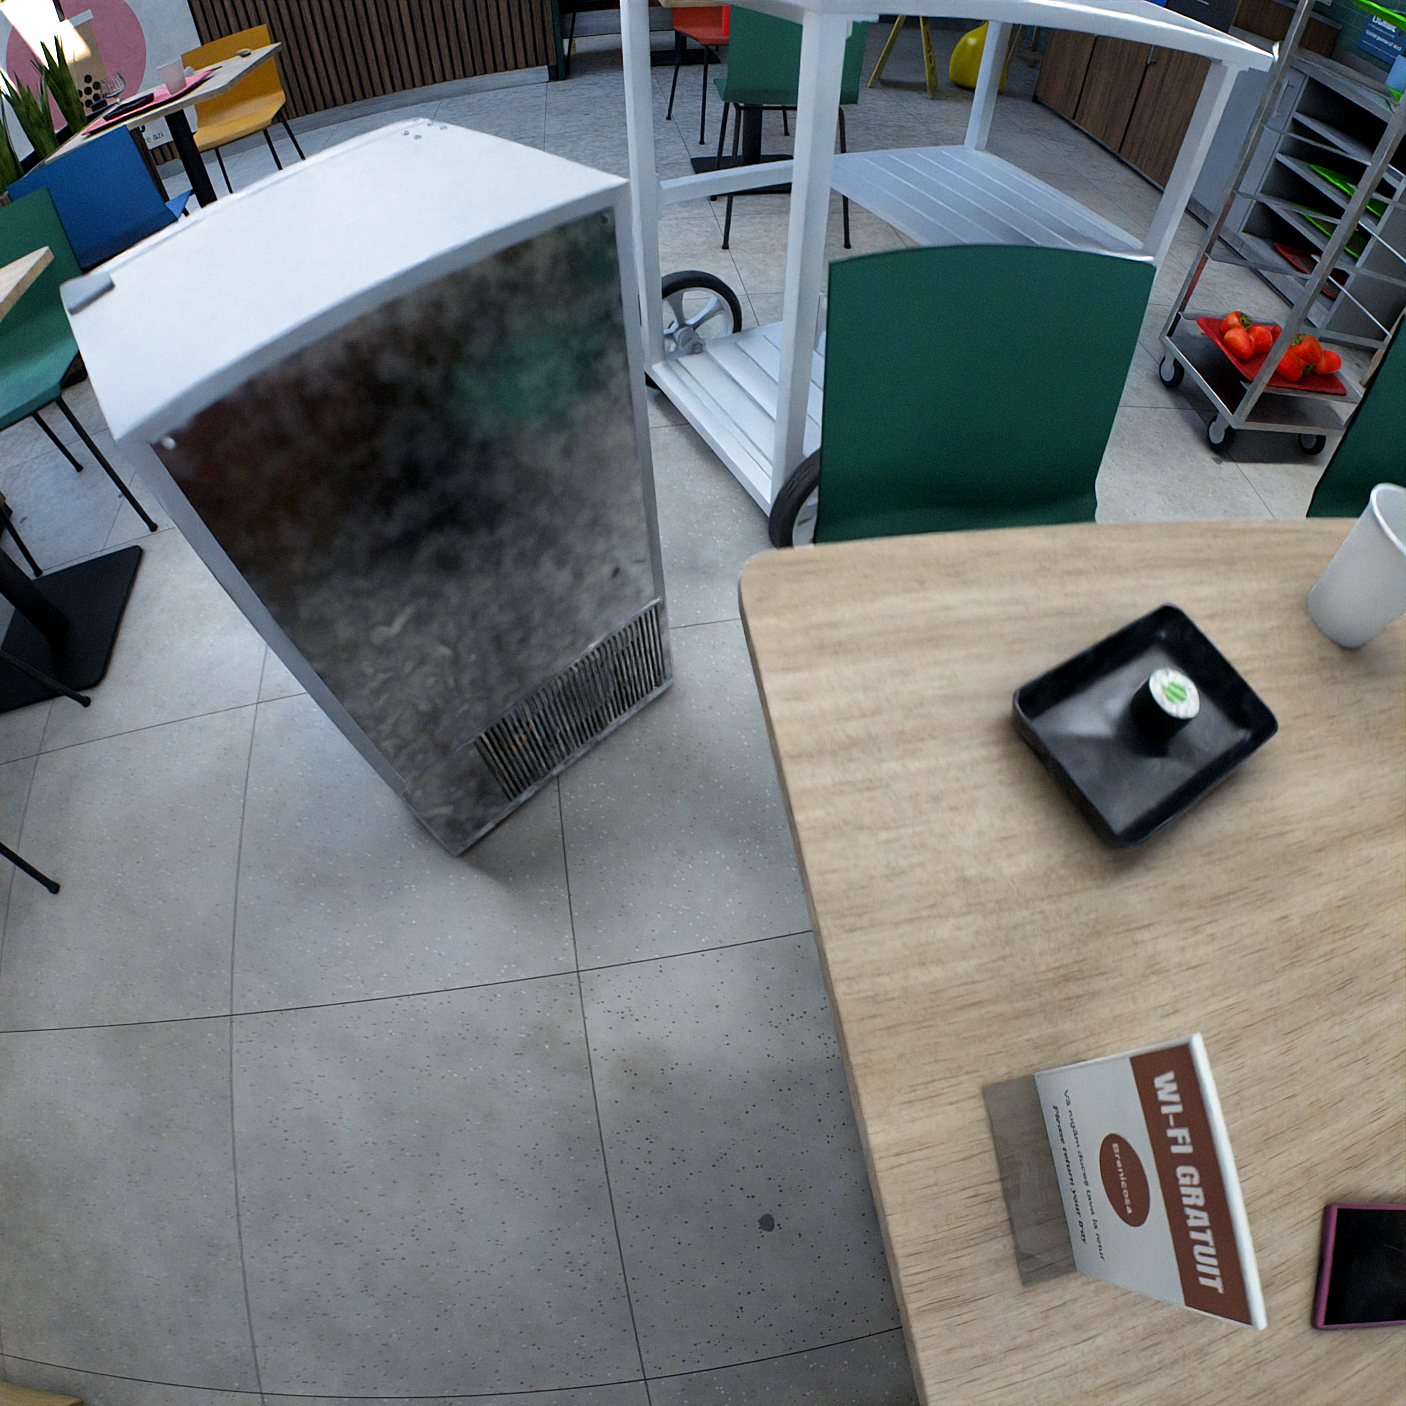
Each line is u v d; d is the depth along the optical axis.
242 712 1.262
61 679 1.265
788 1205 0.953
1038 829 0.414
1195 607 0.498
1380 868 0.410
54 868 1.095
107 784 1.180
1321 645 0.492
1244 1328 0.290
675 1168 0.970
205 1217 0.871
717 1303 0.887
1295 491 1.698
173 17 2.036
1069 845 0.410
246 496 0.509
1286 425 1.605
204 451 0.455
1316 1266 0.302
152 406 0.405
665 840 1.189
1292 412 1.637
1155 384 1.860
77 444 1.659
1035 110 3.180
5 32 1.606
